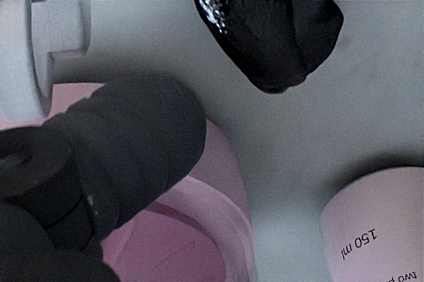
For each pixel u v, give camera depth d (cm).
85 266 6.0
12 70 11.5
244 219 19.6
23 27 11.4
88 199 8.0
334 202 24.0
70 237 7.8
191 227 18.6
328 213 24.2
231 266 21.0
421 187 22.4
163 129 8.6
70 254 6.2
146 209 18.1
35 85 11.6
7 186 7.5
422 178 22.6
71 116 8.7
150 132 8.5
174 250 19.1
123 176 8.2
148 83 9.0
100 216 8.1
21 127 8.7
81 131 8.4
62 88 19.4
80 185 8.0
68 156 7.8
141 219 18.2
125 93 8.9
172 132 8.7
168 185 9.0
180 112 8.8
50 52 13.7
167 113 8.7
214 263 19.9
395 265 20.8
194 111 9.0
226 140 21.0
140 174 8.4
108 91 9.1
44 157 7.9
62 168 7.6
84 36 14.0
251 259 21.1
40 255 6.3
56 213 7.6
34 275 6.0
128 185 8.3
